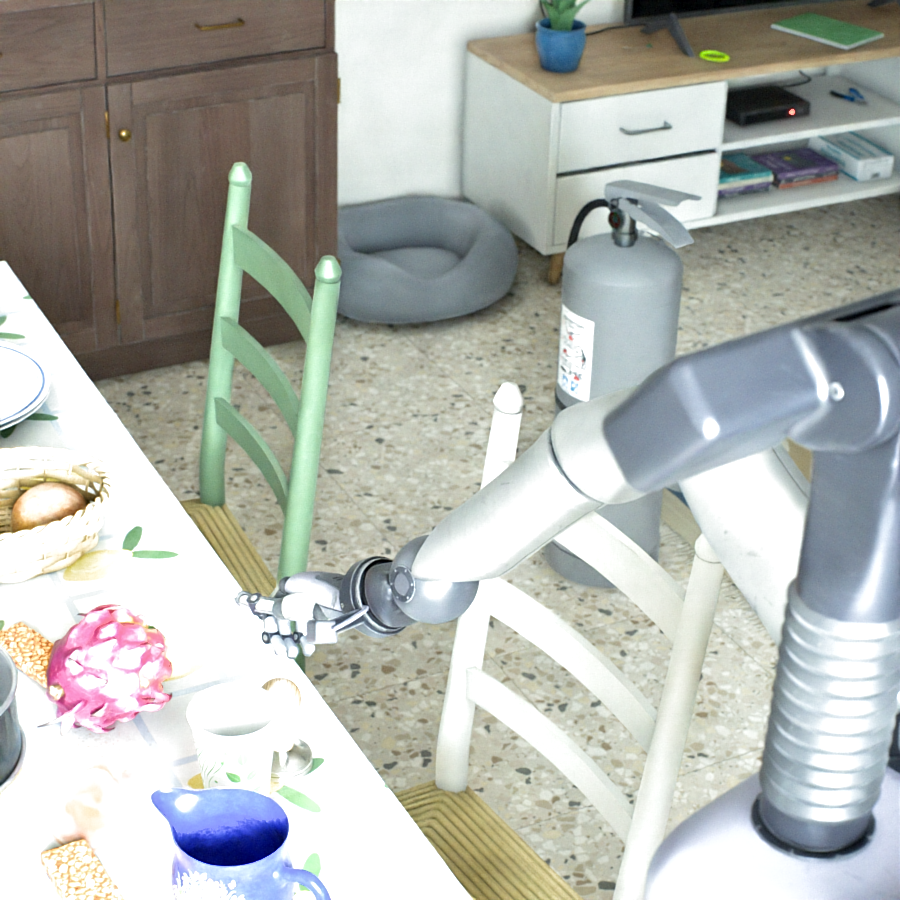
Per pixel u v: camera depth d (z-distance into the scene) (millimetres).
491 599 2044
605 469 1275
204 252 3896
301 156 3895
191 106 3732
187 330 3963
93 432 2264
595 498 1303
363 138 4493
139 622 1766
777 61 4418
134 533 2071
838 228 4820
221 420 2630
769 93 4683
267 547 3437
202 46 3696
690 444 843
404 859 1626
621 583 1875
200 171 3803
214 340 2598
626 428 878
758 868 984
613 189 3076
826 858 989
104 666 1710
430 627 3233
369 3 4329
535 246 4392
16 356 2373
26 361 2361
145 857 1617
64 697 1722
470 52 4477
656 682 3112
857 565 904
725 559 1213
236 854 1556
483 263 4273
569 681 3108
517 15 4527
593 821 2805
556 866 2717
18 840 1630
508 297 4392
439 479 3664
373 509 3562
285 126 3845
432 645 3187
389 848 1638
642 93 4271
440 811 2148
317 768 1731
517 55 4387
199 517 2678
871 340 844
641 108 4290
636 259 3086
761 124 4602
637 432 872
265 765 1636
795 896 965
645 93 4275
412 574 1433
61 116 3606
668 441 854
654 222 3018
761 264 4603
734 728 3008
